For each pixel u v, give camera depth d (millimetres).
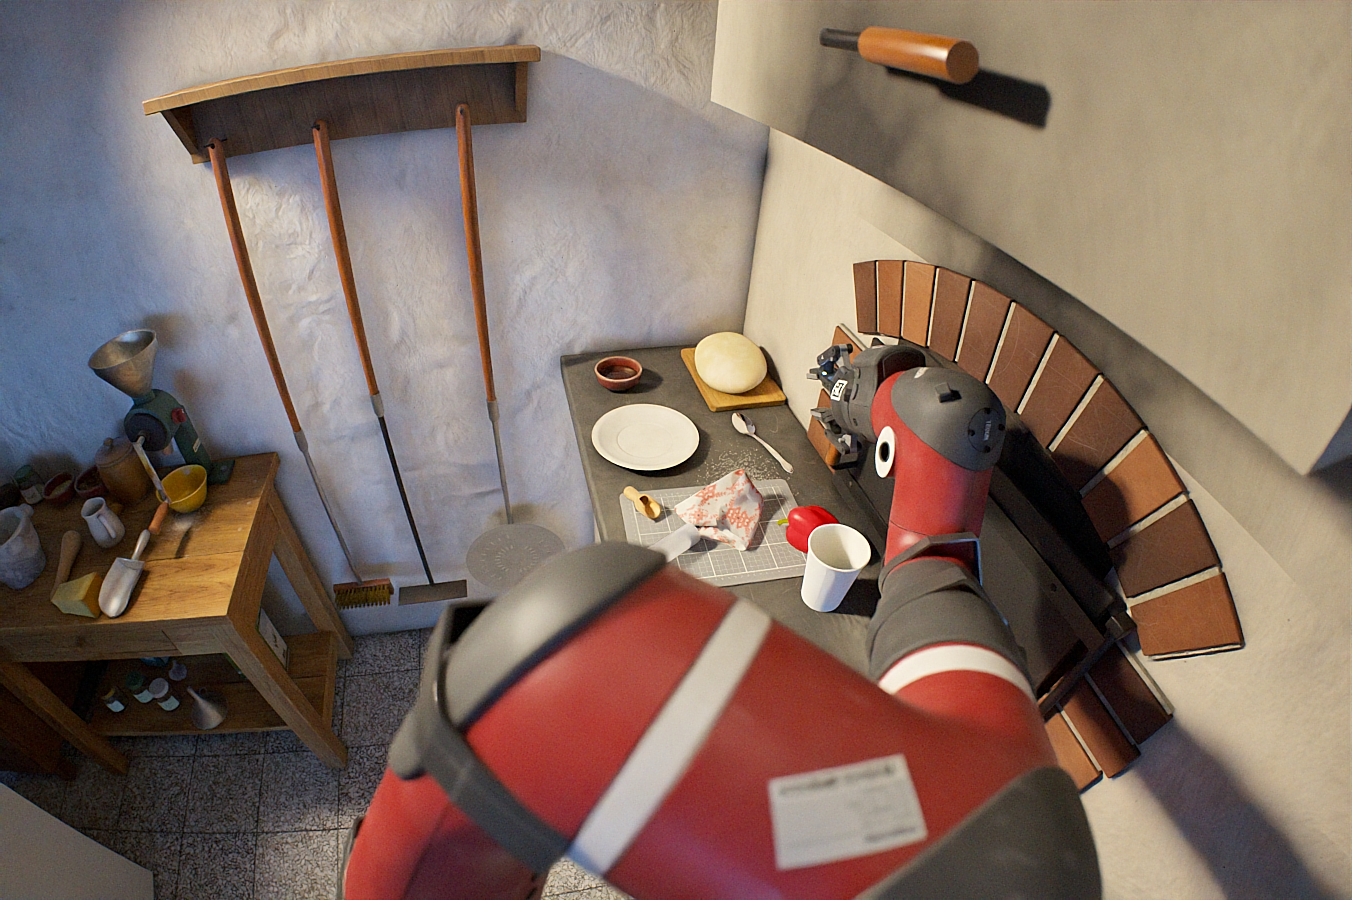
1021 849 127
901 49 290
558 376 1432
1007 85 283
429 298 1224
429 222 1122
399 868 179
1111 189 238
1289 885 295
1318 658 312
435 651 189
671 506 1018
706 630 166
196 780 1353
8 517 918
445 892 181
